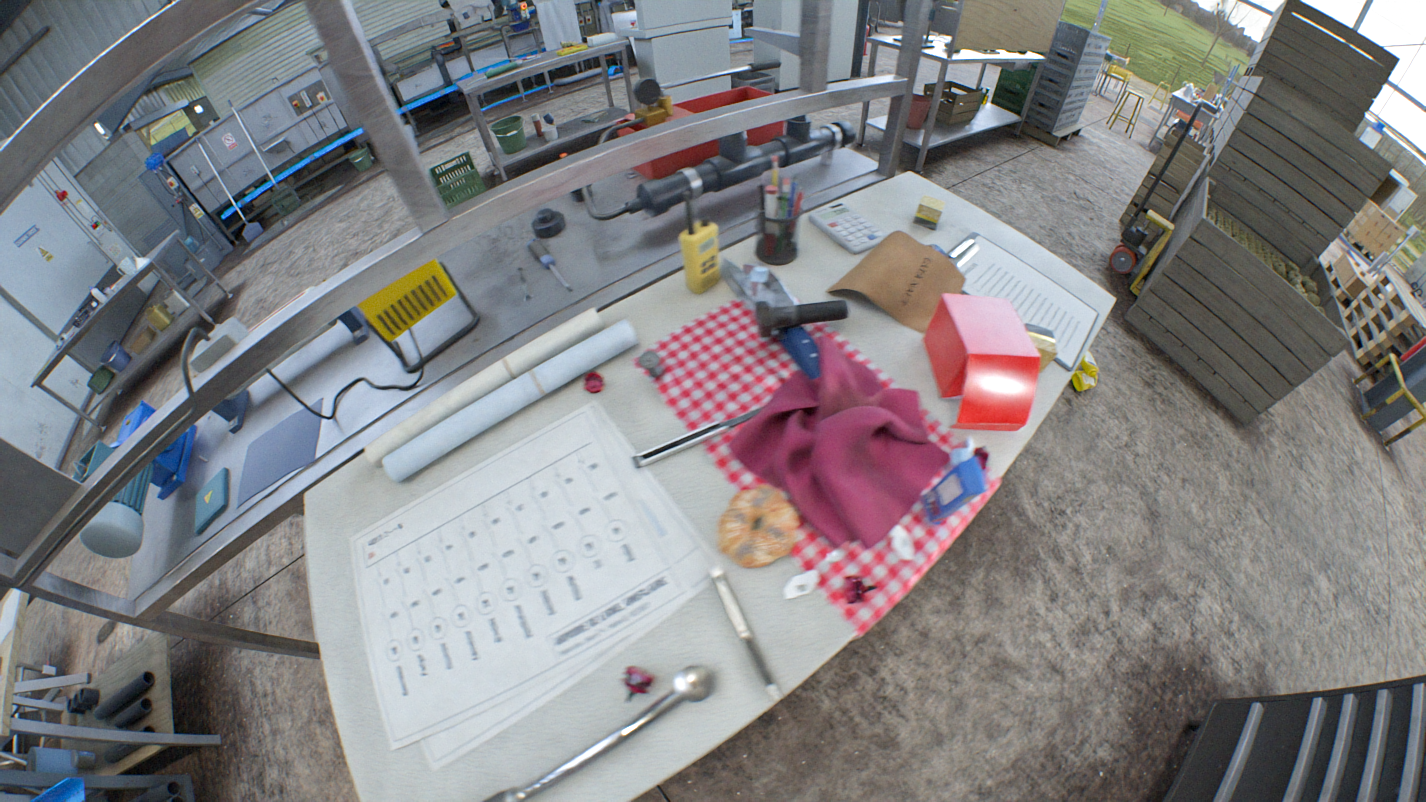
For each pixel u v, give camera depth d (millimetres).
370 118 311
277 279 2660
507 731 316
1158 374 1548
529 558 429
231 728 741
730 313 646
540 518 459
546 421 544
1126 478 1260
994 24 1970
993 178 2743
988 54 2292
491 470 499
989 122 3005
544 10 3909
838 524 431
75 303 1944
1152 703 761
